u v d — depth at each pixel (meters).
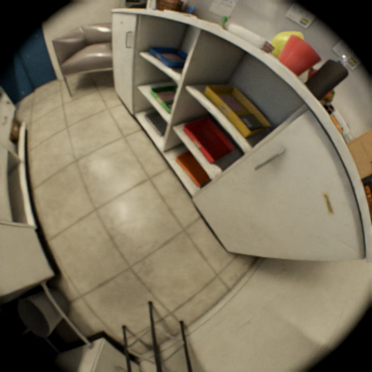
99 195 0.804
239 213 0.545
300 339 0.197
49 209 0.652
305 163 0.232
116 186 0.857
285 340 0.241
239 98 0.504
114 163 0.902
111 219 0.782
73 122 0.897
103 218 0.767
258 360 0.220
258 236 0.504
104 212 0.781
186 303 0.722
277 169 0.309
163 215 0.888
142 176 0.933
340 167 0.159
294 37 0.115
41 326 0.235
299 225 0.311
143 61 0.570
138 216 0.839
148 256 0.774
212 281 0.821
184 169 0.896
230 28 0.178
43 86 0.898
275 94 0.411
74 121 0.903
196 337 0.533
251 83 0.464
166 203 0.920
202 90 0.458
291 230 0.344
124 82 0.770
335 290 0.258
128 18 0.306
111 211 0.797
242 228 0.576
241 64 0.431
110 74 1.233
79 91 1.022
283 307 0.416
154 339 0.362
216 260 0.882
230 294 0.782
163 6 0.239
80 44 0.601
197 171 0.943
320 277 0.389
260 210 0.433
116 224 0.782
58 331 0.352
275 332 0.312
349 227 0.165
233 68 0.455
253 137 0.440
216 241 0.929
